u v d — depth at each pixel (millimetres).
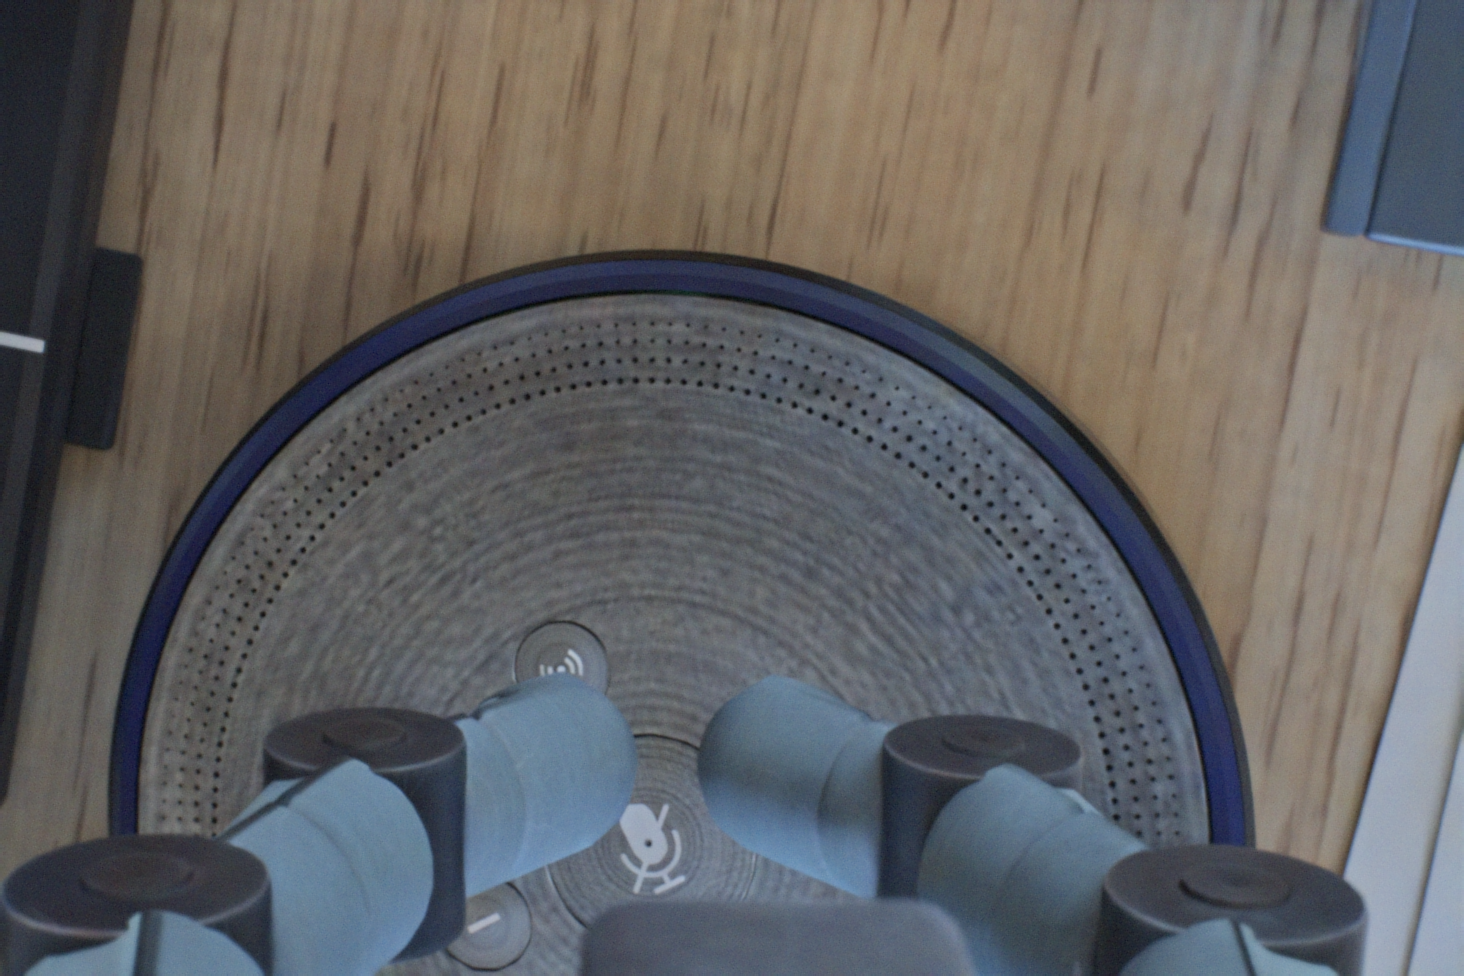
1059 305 260
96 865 154
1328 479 255
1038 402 234
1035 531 234
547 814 193
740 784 198
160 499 282
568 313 242
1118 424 259
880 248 263
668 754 243
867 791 188
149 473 282
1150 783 233
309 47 275
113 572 284
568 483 243
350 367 247
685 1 266
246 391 279
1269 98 254
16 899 150
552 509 244
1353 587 255
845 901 87
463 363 245
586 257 243
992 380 234
